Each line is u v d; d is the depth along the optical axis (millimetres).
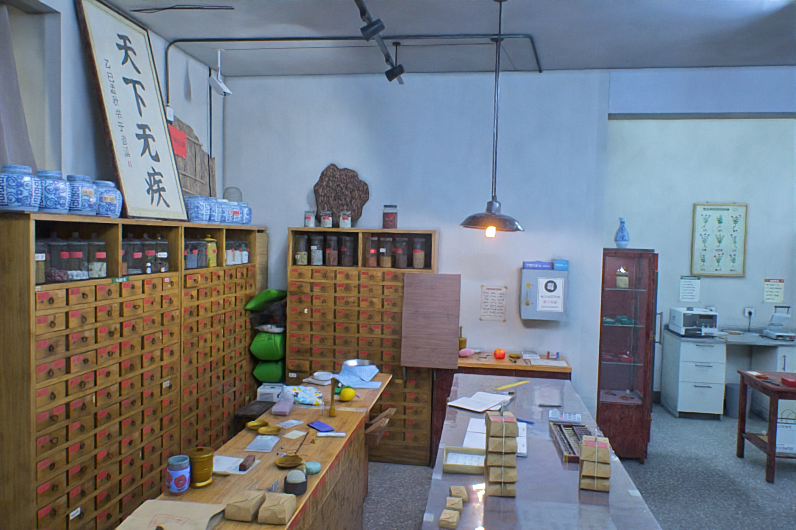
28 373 2440
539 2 3352
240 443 2619
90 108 3388
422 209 4874
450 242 4850
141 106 3619
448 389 4470
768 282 6296
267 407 4484
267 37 4053
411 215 4890
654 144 6416
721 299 6378
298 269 4645
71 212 2783
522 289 4558
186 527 1825
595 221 4666
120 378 3049
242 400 4636
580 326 4718
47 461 2542
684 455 4926
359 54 4382
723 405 6418
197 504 1992
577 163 4668
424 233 4708
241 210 4523
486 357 4534
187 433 3771
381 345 4582
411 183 4879
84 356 2751
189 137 4460
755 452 5037
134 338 3163
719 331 6378
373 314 4567
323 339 4630
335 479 2537
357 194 4839
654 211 6445
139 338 3209
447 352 4363
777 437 4456
